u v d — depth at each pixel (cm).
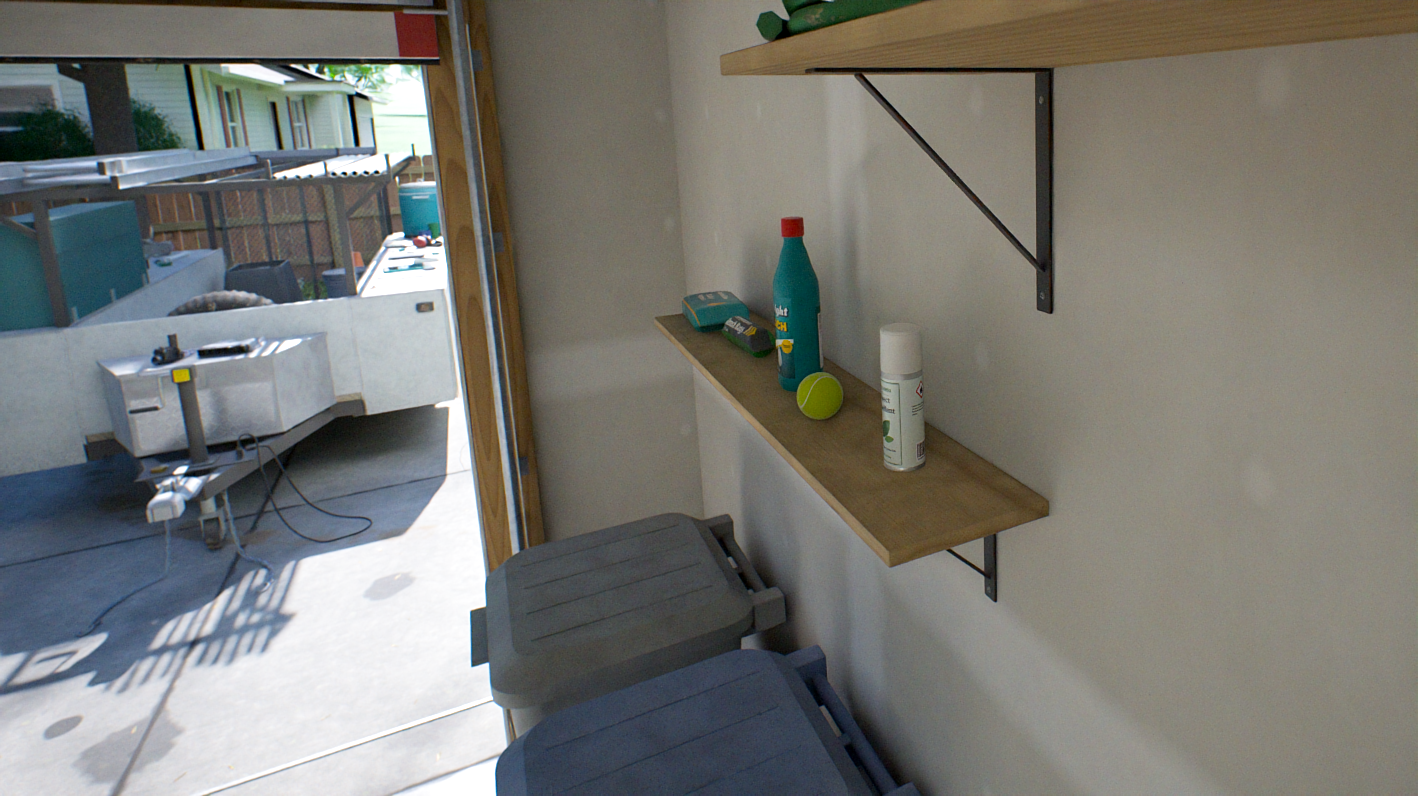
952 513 88.4
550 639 153.4
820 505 157.6
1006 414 96.8
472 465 214.8
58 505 427.2
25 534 397.0
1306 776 64.5
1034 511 89.9
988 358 99.0
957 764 117.8
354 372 447.0
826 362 143.4
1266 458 64.6
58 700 279.7
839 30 54.0
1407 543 55.2
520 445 219.6
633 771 121.8
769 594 172.6
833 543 153.5
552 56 214.7
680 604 163.3
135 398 373.2
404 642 305.9
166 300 518.6
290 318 430.0
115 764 250.6
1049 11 35.1
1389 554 56.4
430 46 193.7
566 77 217.0
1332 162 57.1
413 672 289.0
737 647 168.3
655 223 233.1
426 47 193.4
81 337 391.0
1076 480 86.3
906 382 97.2
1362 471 57.5
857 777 123.2
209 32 174.2
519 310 218.5
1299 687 64.2
